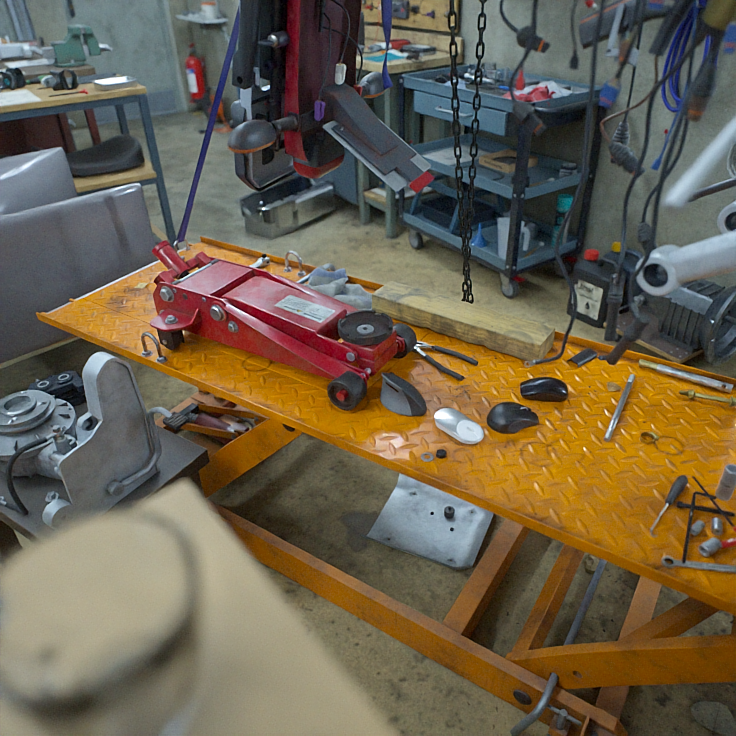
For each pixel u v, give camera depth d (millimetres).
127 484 1274
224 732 291
